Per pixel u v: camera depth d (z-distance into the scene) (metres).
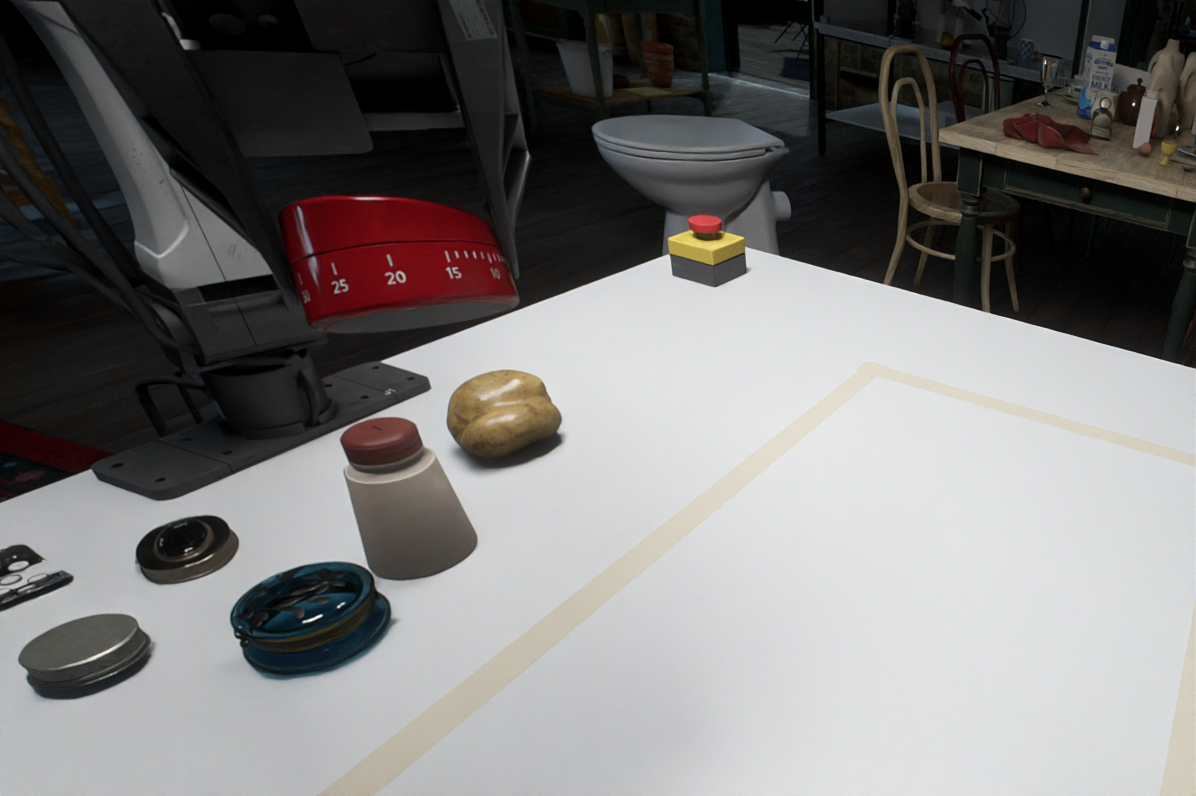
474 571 0.536
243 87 0.279
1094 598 0.624
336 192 2.774
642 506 0.622
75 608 0.460
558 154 3.583
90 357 1.754
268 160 2.913
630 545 0.583
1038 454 0.793
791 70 6.622
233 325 0.540
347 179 2.893
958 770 0.472
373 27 0.285
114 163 0.490
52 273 2.015
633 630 0.517
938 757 0.477
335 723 0.429
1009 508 0.706
